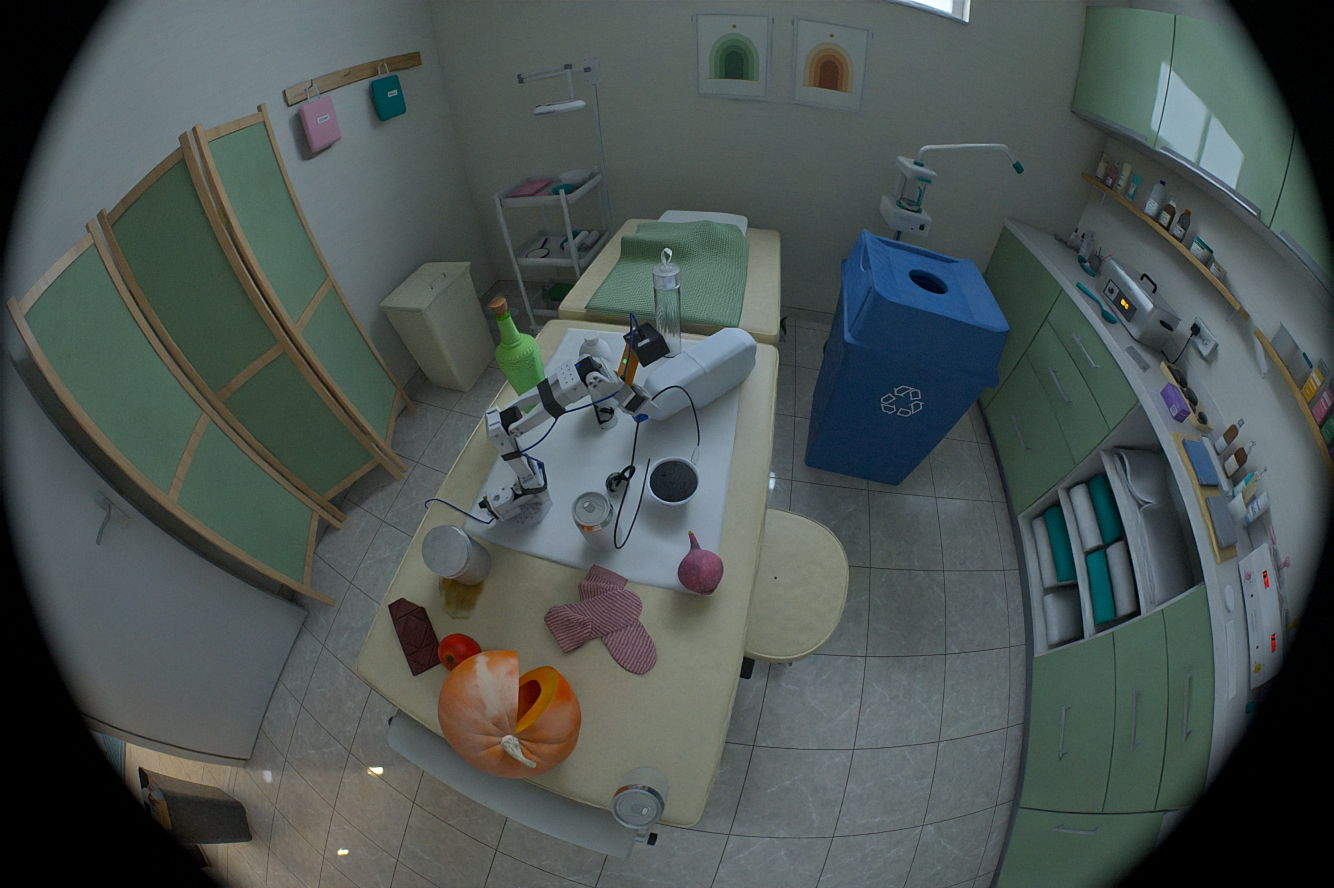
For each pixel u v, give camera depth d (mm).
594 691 451
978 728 640
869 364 996
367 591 1085
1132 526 500
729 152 1564
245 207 600
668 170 1699
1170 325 524
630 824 238
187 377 590
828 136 1382
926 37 897
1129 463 593
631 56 1302
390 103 1144
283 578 792
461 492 699
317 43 675
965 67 917
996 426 1363
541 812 327
